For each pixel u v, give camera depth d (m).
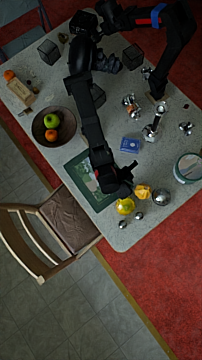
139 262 1.619
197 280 1.560
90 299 1.580
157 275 1.588
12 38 2.242
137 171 1.031
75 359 1.494
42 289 1.621
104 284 1.598
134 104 1.060
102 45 1.228
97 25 1.263
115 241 0.959
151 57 2.059
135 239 0.955
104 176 0.703
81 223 1.252
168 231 1.658
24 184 1.837
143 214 0.902
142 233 0.959
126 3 2.245
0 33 2.271
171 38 0.743
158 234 1.658
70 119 1.077
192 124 1.032
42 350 1.522
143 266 1.610
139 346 1.485
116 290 1.582
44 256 1.679
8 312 1.599
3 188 1.842
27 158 1.892
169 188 1.000
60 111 1.089
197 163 0.940
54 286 1.620
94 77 1.179
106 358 1.482
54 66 1.216
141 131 1.080
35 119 1.073
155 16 0.740
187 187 0.995
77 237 1.234
